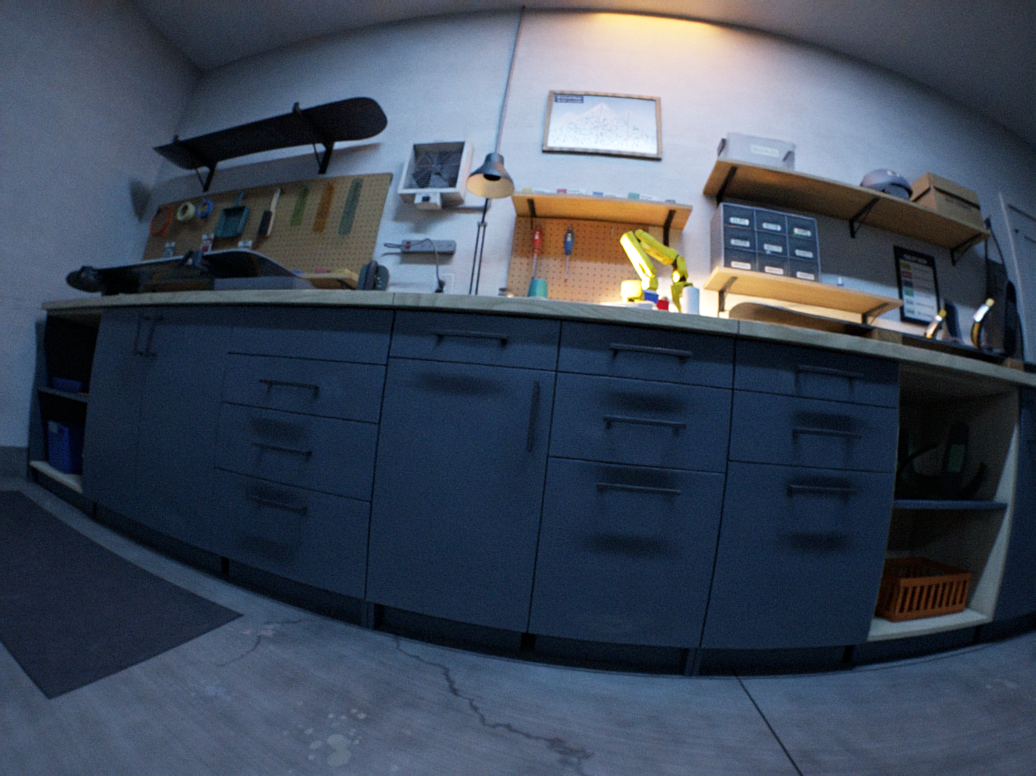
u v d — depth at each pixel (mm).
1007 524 861
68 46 1016
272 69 1980
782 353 991
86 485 1226
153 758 387
